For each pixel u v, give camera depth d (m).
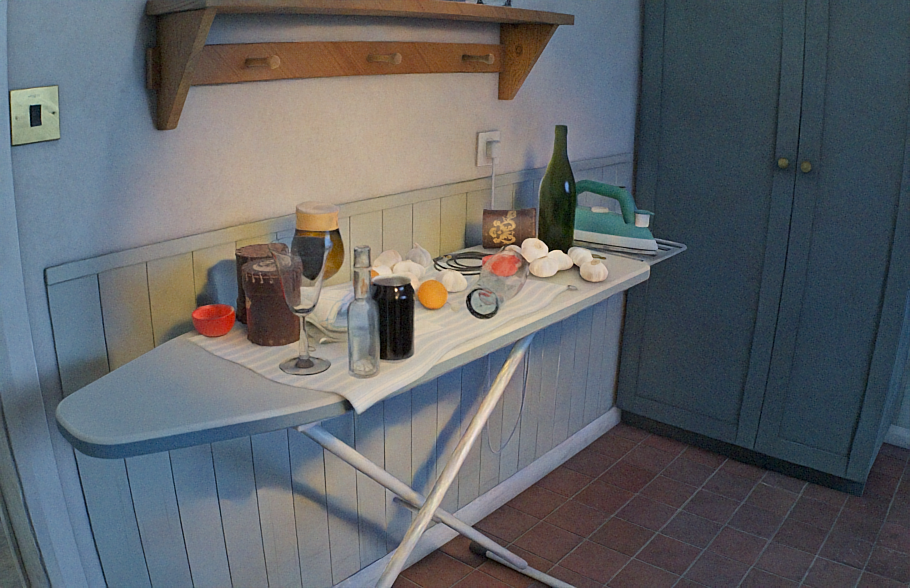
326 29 1.458
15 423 1.099
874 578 1.861
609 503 2.328
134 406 0.951
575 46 2.142
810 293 2.237
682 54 2.340
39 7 1.006
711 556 2.039
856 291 2.134
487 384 2.093
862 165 2.042
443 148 1.801
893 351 2.079
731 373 2.471
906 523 2.104
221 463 1.473
